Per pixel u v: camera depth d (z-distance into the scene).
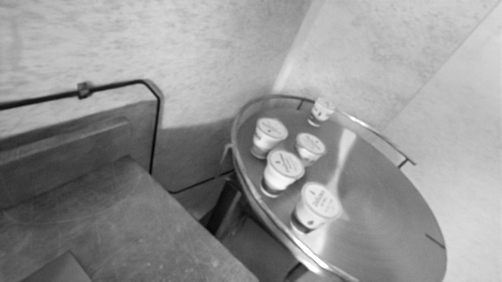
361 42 0.803
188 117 0.625
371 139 0.902
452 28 0.666
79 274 0.257
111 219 0.323
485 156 0.729
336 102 0.925
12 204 0.292
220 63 0.594
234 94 0.764
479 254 0.838
